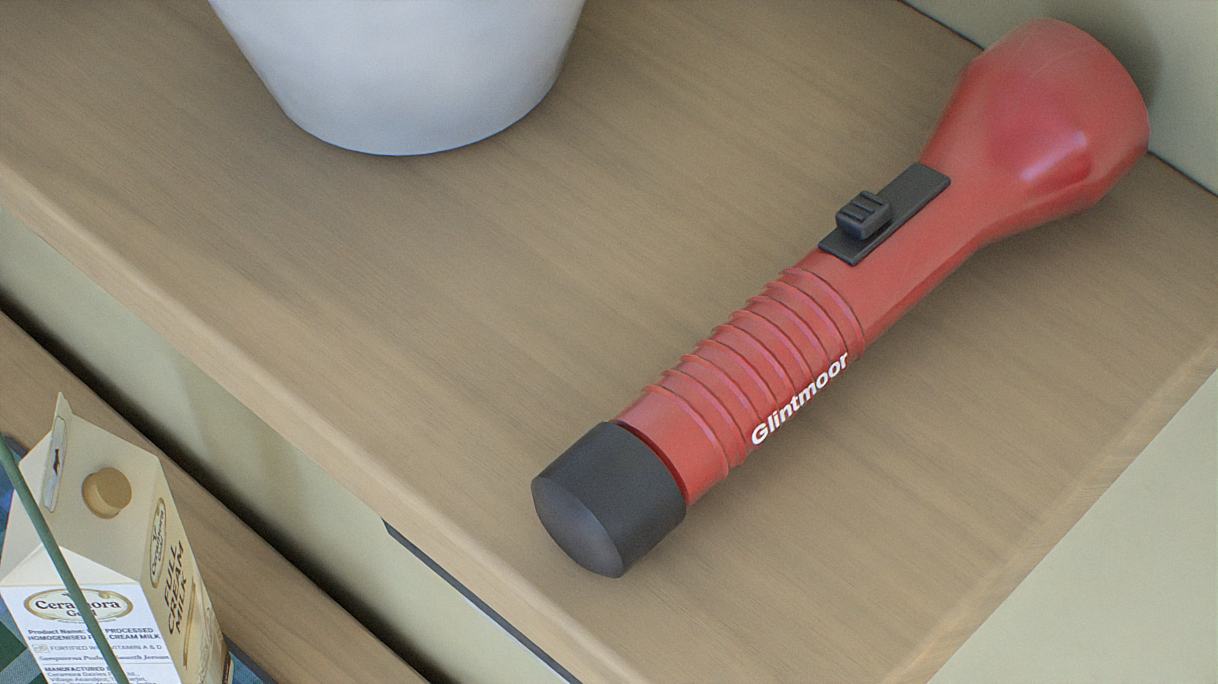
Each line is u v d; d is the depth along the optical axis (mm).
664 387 368
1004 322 404
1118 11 405
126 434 1190
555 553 380
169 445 1220
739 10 454
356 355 405
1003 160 385
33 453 909
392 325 409
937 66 443
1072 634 604
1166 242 415
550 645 384
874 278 377
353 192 428
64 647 940
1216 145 412
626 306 409
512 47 395
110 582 887
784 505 383
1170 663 572
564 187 426
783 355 370
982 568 375
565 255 416
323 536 1110
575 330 406
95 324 1160
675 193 424
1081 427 390
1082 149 387
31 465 905
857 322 376
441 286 413
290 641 1113
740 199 423
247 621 1121
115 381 1212
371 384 401
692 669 366
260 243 422
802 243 416
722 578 376
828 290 374
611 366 401
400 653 1156
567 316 408
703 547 379
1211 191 424
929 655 369
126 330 1121
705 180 426
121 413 1254
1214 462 492
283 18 375
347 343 407
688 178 426
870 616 370
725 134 433
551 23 398
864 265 377
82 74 453
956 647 383
